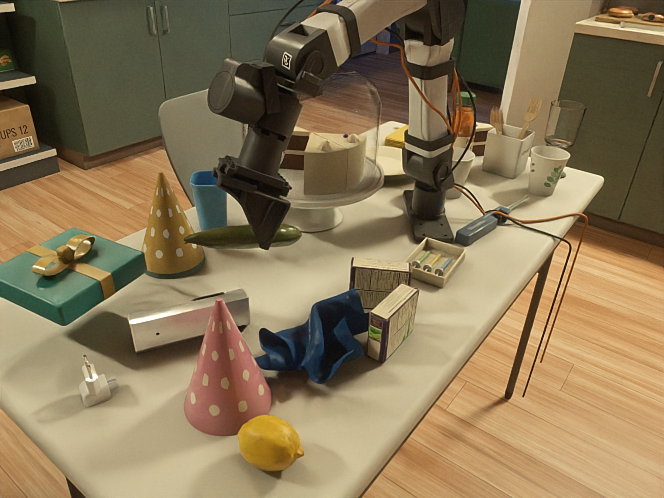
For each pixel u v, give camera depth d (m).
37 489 1.305
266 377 0.659
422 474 1.388
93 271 0.665
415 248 0.939
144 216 2.526
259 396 0.597
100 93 2.786
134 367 0.665
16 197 2.645
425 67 0.828
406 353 0.706
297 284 0.832
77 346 0.693
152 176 2.919
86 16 2.587
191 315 0.670
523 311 2.005
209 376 0.567
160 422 0.594
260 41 3.574
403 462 1.417
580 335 1.896
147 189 2.778
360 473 0.550
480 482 1.373
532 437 1.503
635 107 2.230
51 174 2.892
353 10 0.692
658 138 2.223
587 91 2.319
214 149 1.524
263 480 0.537
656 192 2.310
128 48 2.825
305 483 0.536
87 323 0.732
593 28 2.187
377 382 0.659
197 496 0.519
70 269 0.669
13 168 2.716
